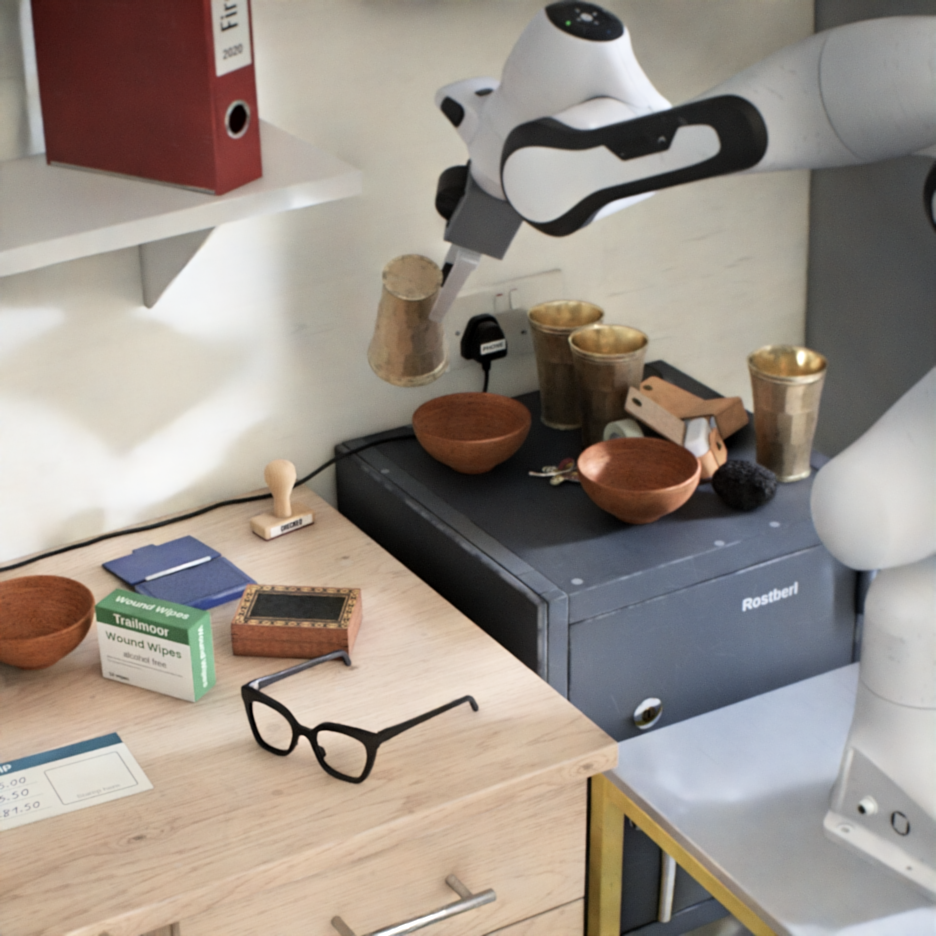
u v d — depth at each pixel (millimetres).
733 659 2122
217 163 1821
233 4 1771
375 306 2234
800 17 2300
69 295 2070
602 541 2064
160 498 2226
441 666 1948
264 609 1986
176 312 2132
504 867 1877
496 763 1813
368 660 1964
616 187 1689
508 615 2032
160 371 2156
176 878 1706
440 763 1818
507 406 2227
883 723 1857
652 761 2039
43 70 1893
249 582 2075
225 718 1898
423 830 1771
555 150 1707
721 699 2141
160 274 2047
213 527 2201
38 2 1857
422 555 2162
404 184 2179
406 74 2119
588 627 2013
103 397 2140
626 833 2168
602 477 2125
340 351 2241
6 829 1776
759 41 2291
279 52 2046
